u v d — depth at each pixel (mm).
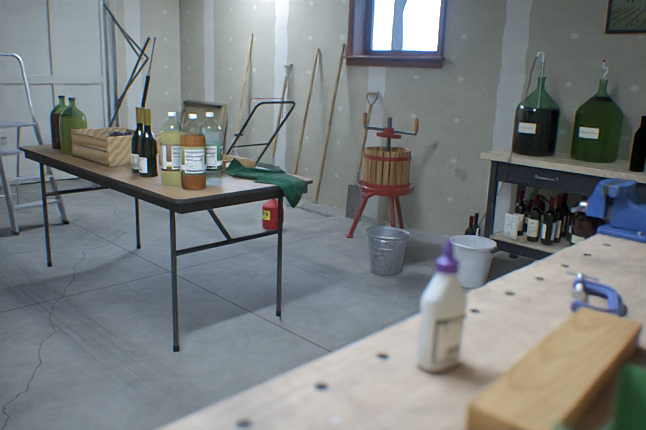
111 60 6375
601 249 1353
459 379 756
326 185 5519
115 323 2903
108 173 2800
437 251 4265
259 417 659
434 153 4613
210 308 3127
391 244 3653
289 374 754
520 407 627
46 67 5947
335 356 806
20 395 2246
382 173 4228
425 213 4759
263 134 6064
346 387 728
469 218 4091
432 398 710
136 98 6667
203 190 2498
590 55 3673
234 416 659
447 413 679
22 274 3509
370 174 4265
